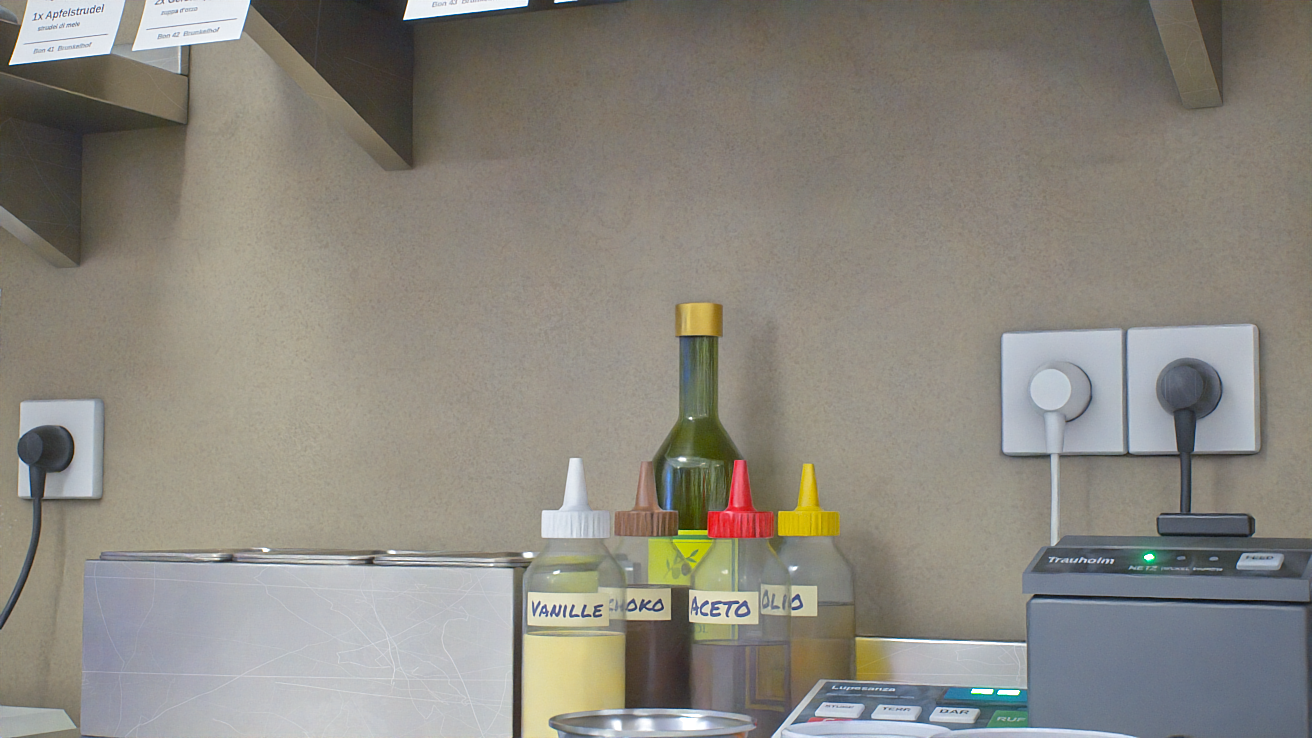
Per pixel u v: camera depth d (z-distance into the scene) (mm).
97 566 1345
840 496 1366
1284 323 1250
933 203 1351
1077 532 1296
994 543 1319
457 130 1511
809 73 1395
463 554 1341
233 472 1578
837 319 1375
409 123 1522
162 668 1318
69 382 1653
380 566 1254
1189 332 1265
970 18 1348
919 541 1340
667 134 1438
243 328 1583
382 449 1522
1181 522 1053
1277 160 1258
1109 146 1303
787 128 1399
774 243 1398
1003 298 1327
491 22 1505
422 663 1235
